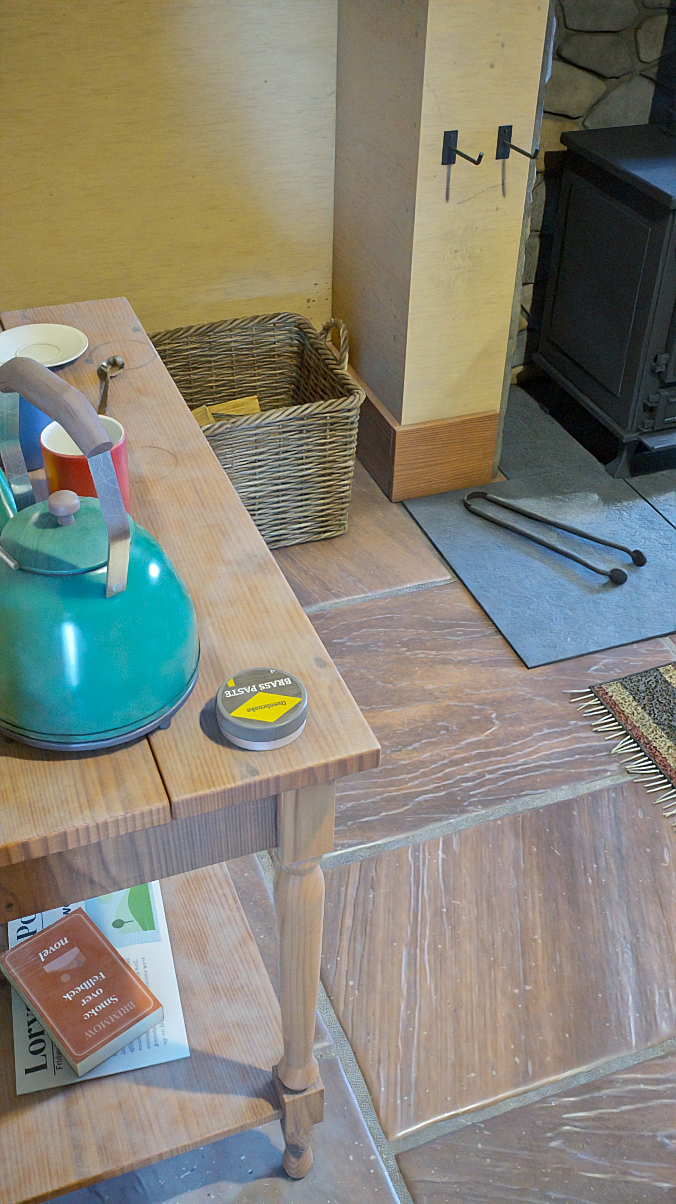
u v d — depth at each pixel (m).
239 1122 1.258
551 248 2.767
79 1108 1.266
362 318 2.525
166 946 1.426
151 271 2.488
